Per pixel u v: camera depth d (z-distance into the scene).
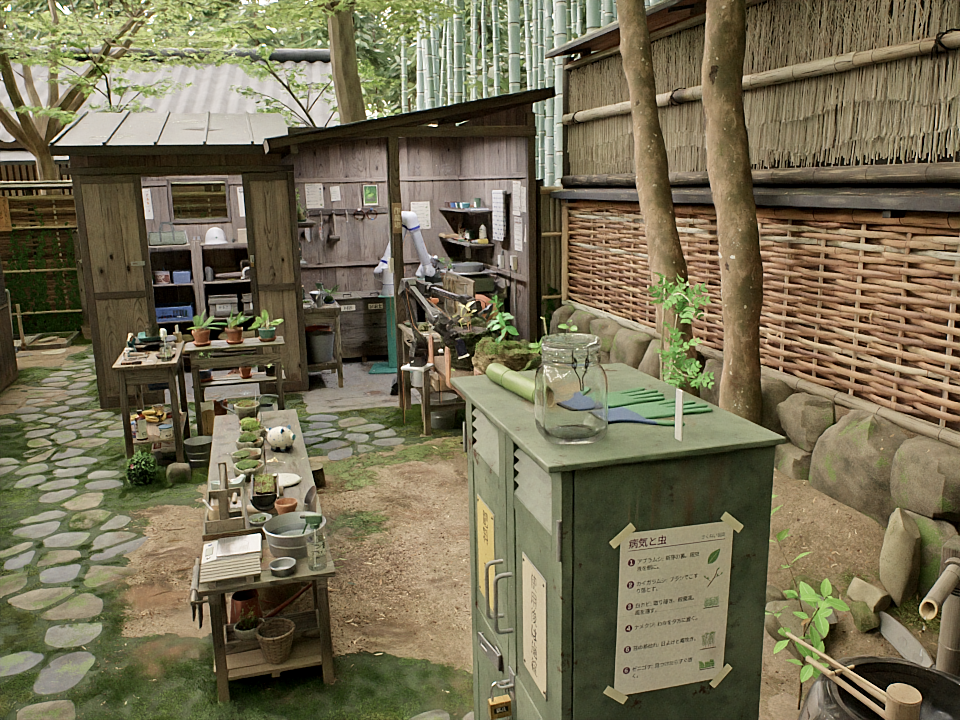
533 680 1.514
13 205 10.215
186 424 6.108
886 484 3.403
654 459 1.293
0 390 7.618
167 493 5.045
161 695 3.039
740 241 3.957
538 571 1.432
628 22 4.765
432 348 5.268
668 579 1.369
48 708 2.975
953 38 3.055
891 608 3.185
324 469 5.442
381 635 3.409
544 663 1.436
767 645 3.213
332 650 3.122
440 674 3.133
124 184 6.707
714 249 4.779
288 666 3.025
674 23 5.037
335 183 8.746
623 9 4.787
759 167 4.386
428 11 11.006
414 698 2.990
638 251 5.716
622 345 5.661
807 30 3.912
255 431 4.343
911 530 3.166
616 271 6.164
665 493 1.336
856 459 3.513
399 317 6.711
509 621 1.626
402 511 4.702
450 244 9.236
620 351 5.691
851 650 3.081
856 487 3.533
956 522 3.186
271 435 4.226
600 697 1.382
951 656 2.250
